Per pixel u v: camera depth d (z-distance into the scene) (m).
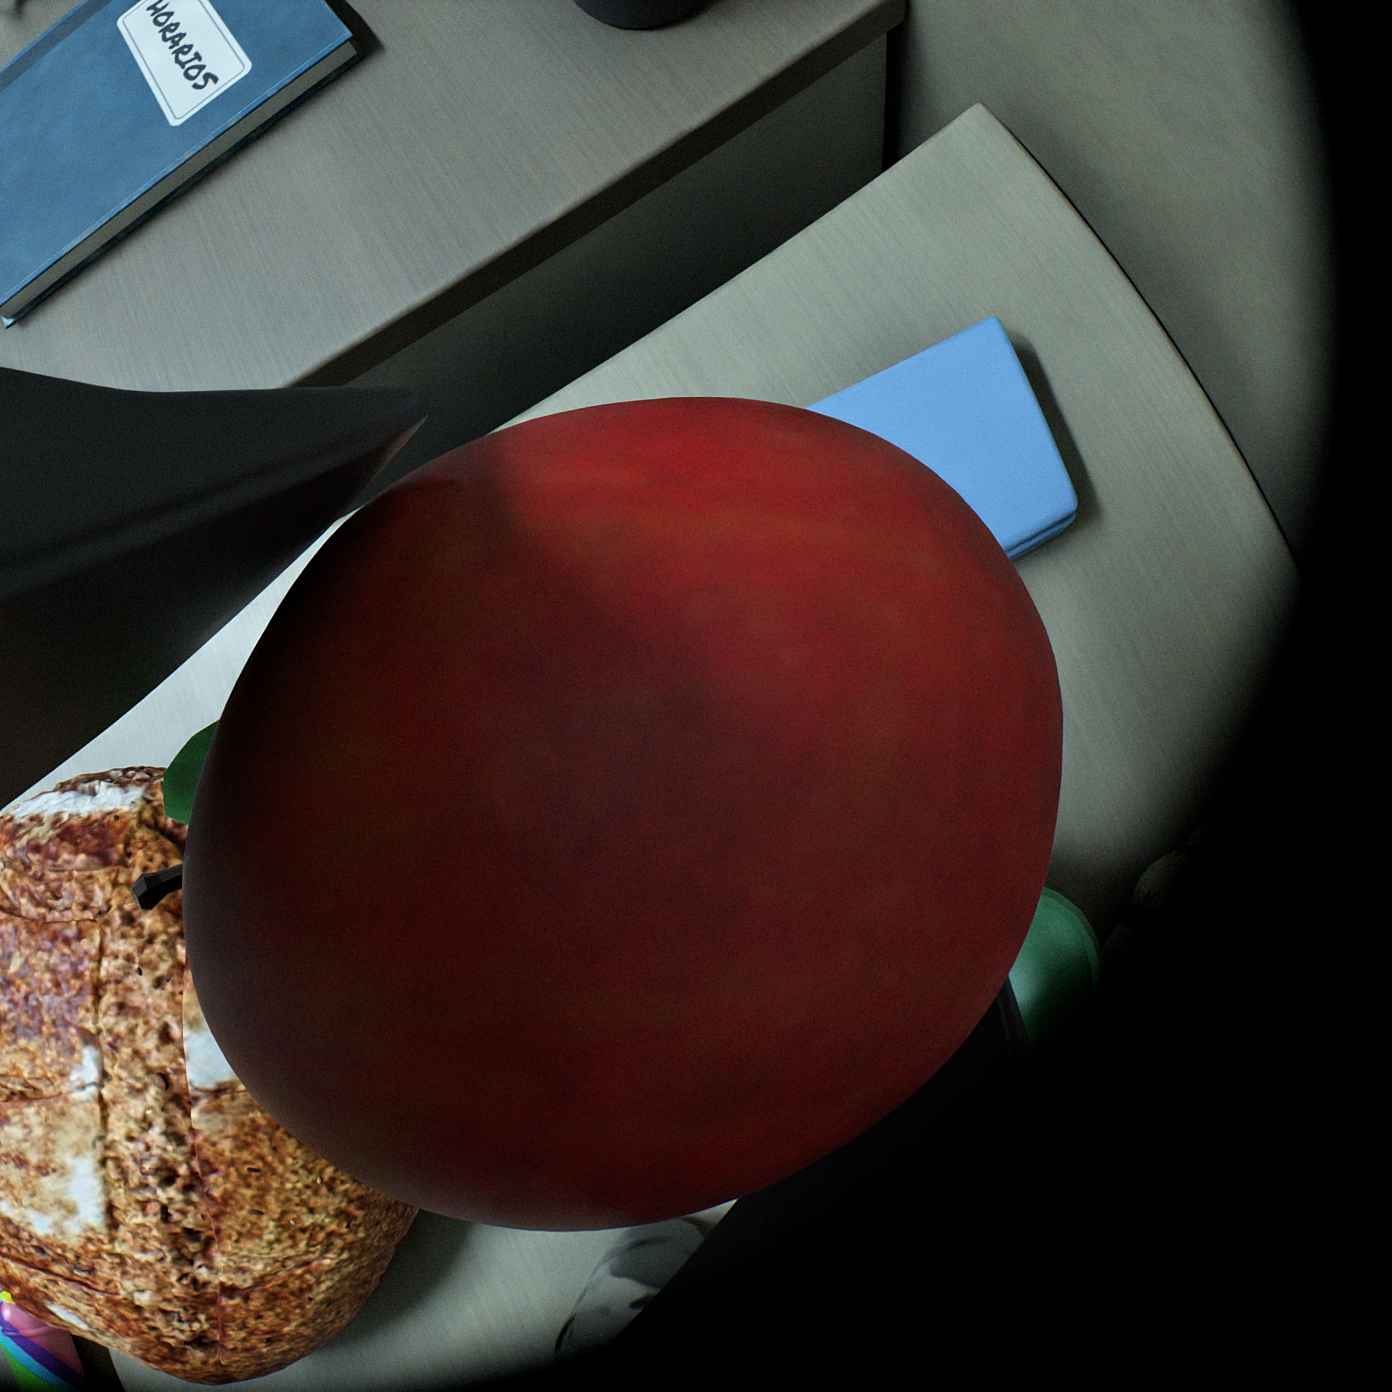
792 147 0.390
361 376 0.417
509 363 0.450
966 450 0.227
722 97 0.348
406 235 0.398
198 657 0.364
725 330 0.313
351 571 0.053
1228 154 0.168
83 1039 0.225
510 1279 0.191
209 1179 0.191
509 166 0.386
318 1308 0.174
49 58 0.546
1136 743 0.177
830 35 0.333
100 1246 0.185
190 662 0.365
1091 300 0.240
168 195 0.473
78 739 0.054
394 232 0.401
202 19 0.492
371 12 0.460
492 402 0.475
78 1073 0.219
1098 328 0.235
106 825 0.280
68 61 0.535
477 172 0.393
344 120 0.440
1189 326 0.221
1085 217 0.271
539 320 0.429
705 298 0.323
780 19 0.347
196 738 0.082
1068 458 0.228
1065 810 0.183
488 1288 0.192
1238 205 0.171
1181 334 0.228
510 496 0.051
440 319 0.395
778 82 0.345
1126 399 0.221
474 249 0.379
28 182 0.506
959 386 0.235
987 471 0.221
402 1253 0.213
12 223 0.499
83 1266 0.185
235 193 0.455
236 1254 0.179
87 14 0.546
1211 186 0.183
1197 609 0.180
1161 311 0.238
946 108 0.350
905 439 0.240
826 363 0.289
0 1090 0.225
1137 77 0.201
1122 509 0.210
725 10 0.362
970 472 0.224
